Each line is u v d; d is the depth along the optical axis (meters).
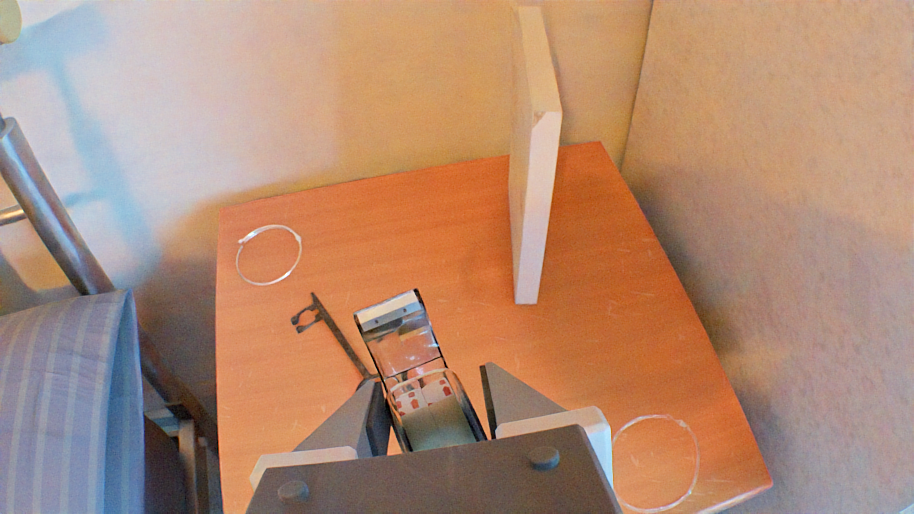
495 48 0.598
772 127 0.411
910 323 0.290
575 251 0.571
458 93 0.633
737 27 0.421
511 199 0.578
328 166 0.670
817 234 0.381
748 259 0.482
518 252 0.498
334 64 0.573
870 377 0.334
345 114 0.622
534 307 0.532
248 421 0.469
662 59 0.559
